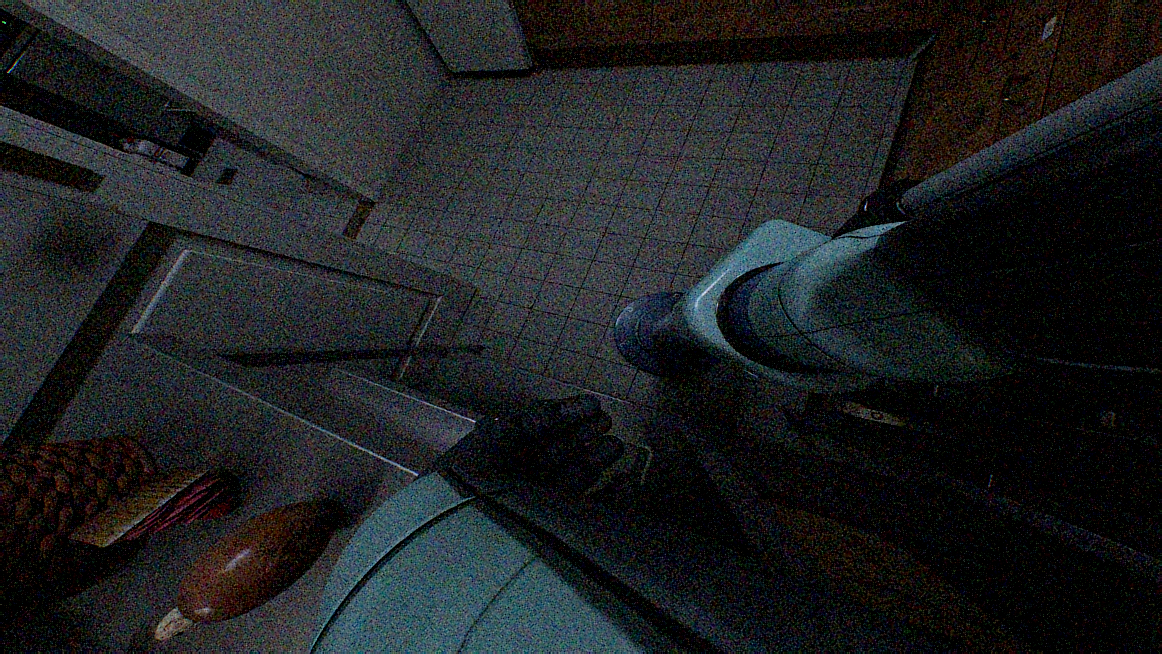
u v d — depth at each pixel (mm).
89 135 1869
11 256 320
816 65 1112
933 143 751
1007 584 544
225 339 523
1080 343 73
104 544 189
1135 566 277
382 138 1423
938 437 665
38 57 1417
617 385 1015
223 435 265
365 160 1389
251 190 1798
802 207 1007
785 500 639
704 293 269
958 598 427
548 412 78
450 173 1434
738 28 1045
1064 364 80
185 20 809
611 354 1044
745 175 1079
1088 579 522
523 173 1327
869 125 1015
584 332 1087
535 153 1337
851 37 1022
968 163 186
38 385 365
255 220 496
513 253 1241
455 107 1535
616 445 105
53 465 235
